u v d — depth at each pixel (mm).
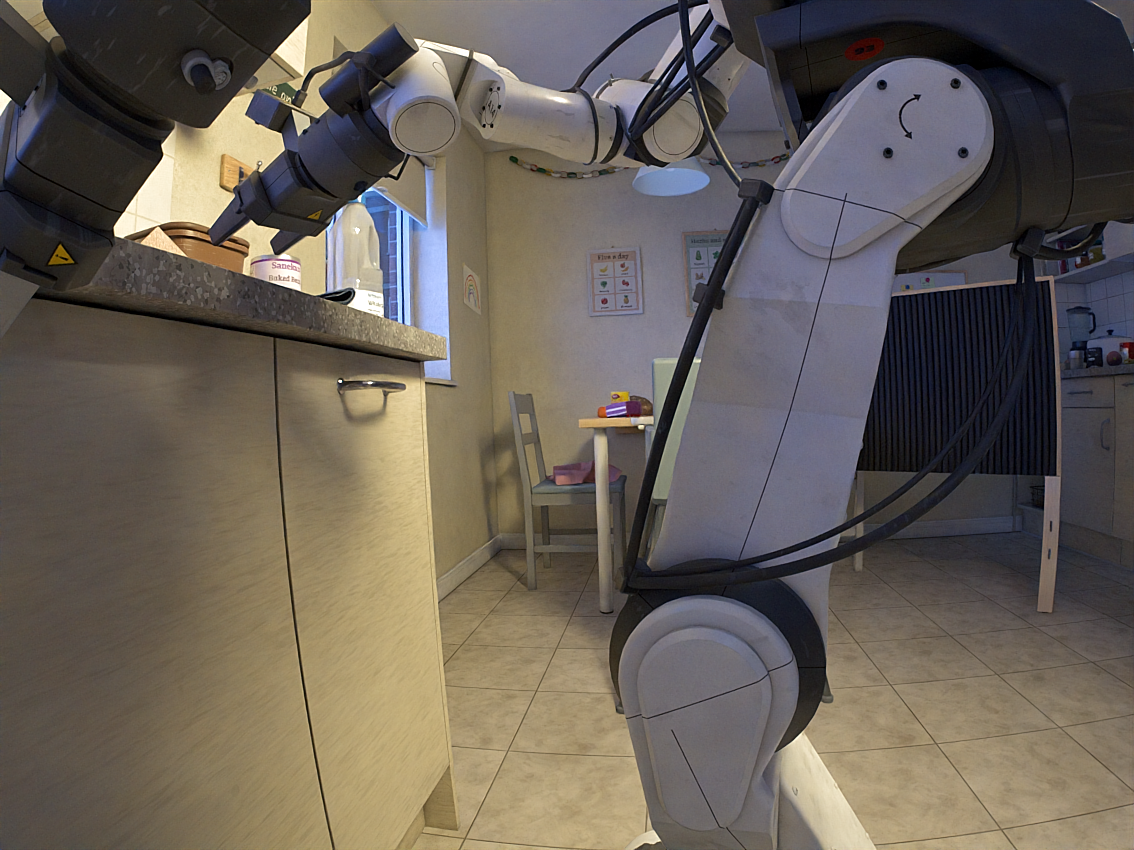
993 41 280
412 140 511
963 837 855
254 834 494
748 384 363
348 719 700
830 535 327
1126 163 269
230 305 472
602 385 3426
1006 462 1917
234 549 523
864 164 298
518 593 2645
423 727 926
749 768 332
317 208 592
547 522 3058
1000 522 3076
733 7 387
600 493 2303
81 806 317
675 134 598
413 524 944
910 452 2185
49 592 323
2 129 187
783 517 364
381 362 850
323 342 698
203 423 490
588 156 617
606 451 2303
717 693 336
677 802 349
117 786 352
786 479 363
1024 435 1865
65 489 344
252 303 502
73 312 350
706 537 384
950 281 3065
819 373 341
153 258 382
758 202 326
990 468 1960
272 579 579
